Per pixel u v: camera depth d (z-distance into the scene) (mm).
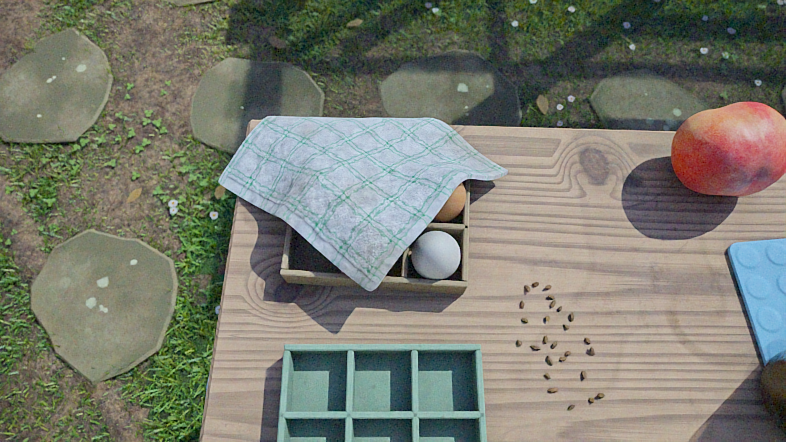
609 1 1702
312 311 468
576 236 493
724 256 485
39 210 1429
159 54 1605
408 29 1652
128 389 1262
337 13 1687
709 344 457
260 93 1545
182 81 1564
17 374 1275
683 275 479
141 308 1319
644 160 521
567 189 510
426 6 1661
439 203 434
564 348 456
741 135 439
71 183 1458
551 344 457
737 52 1616
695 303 470
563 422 435
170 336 1321
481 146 527
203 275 1372
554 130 534
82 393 1258
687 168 472
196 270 1374
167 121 1518
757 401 440
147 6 1671
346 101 1542
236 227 497
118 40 1624
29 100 1539
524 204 505
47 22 1661
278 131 522
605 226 496
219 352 455
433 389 440
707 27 1654
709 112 463
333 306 470
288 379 422
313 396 439
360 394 439
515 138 530
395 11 1688
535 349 454
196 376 1270
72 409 1244
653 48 1620
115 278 1347
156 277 1347
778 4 1682
